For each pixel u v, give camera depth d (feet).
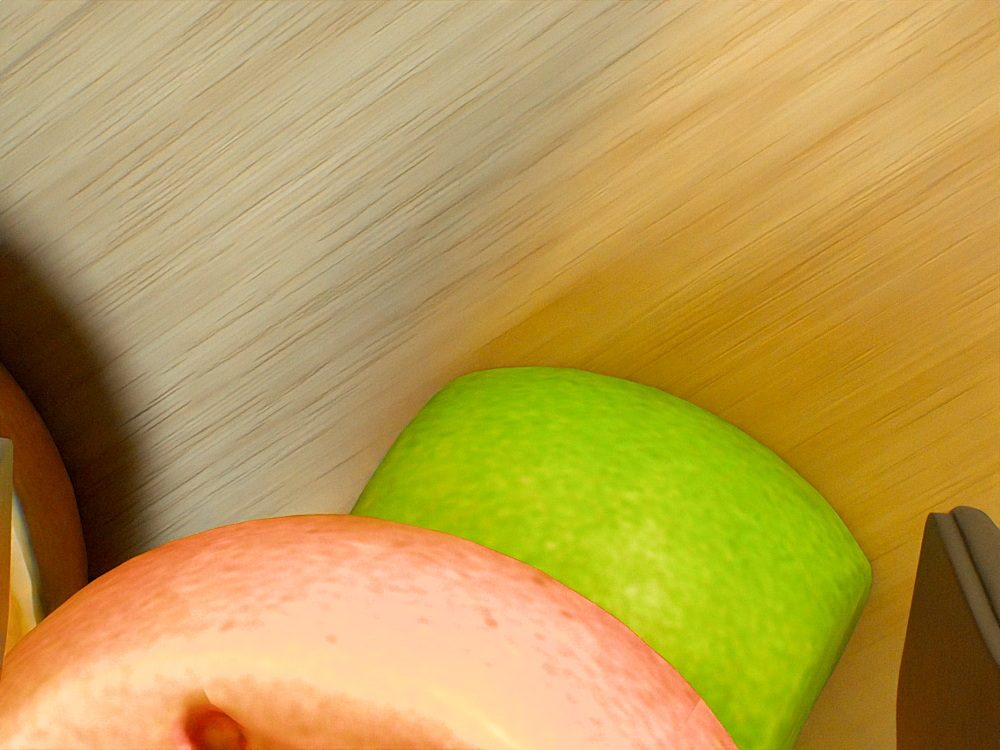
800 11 0.807
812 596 0.794
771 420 0.839
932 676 0.408
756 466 0.820
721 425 0.834
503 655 0.620
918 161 0.804
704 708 0.651
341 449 0.894
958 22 0.791
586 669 0.628
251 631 0.619
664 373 0.848
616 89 0.833
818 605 0.794
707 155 0.827
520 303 0.860
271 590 0.632
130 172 0.900
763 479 0.817
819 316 0.826
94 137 0.902
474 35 0.846
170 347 0.909
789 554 0.798
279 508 0.908
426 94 0.856
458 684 0.608
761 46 0.814
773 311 0.831
